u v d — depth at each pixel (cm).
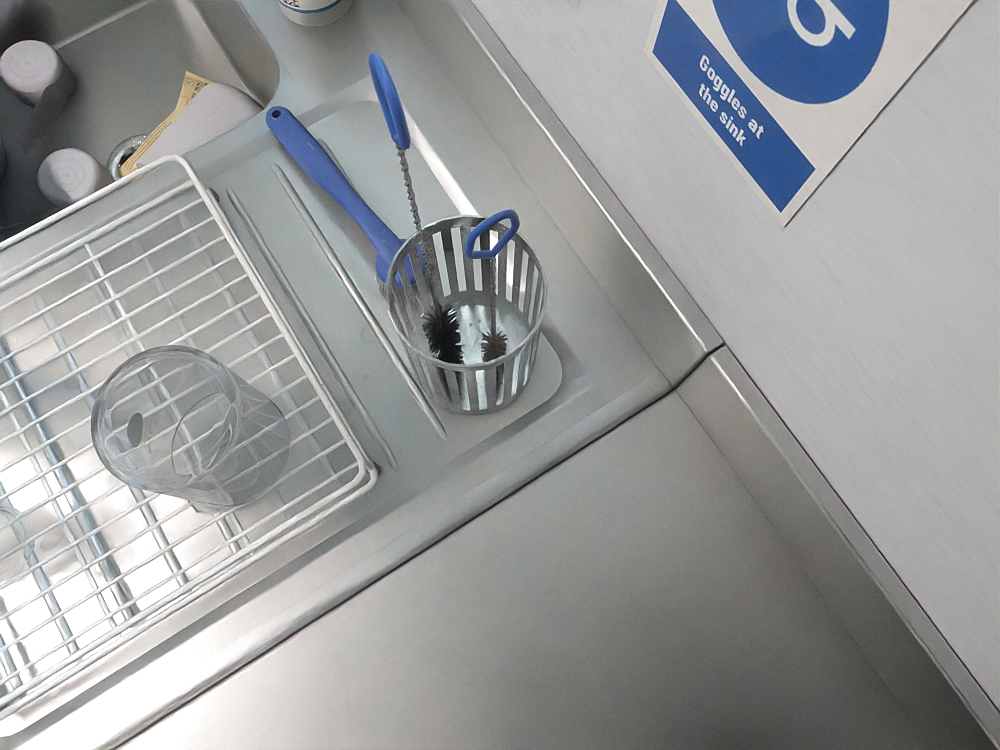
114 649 53.8
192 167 59.7
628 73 42.8
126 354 61.3
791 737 53.5
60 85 98.6
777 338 44.2
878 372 37.2
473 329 61.6
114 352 61.5
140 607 56.5
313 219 64.4
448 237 50.5
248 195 65.1
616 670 54.7
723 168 39.5
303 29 68.5
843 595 52.2
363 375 61.0
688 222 46.1
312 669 54.7
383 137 66.5
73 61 102.8
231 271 63.3
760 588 56.1
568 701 54.2
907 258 31.0
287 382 60.9
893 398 37.2
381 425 60.0
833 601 54.4
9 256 63.0
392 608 55.8
